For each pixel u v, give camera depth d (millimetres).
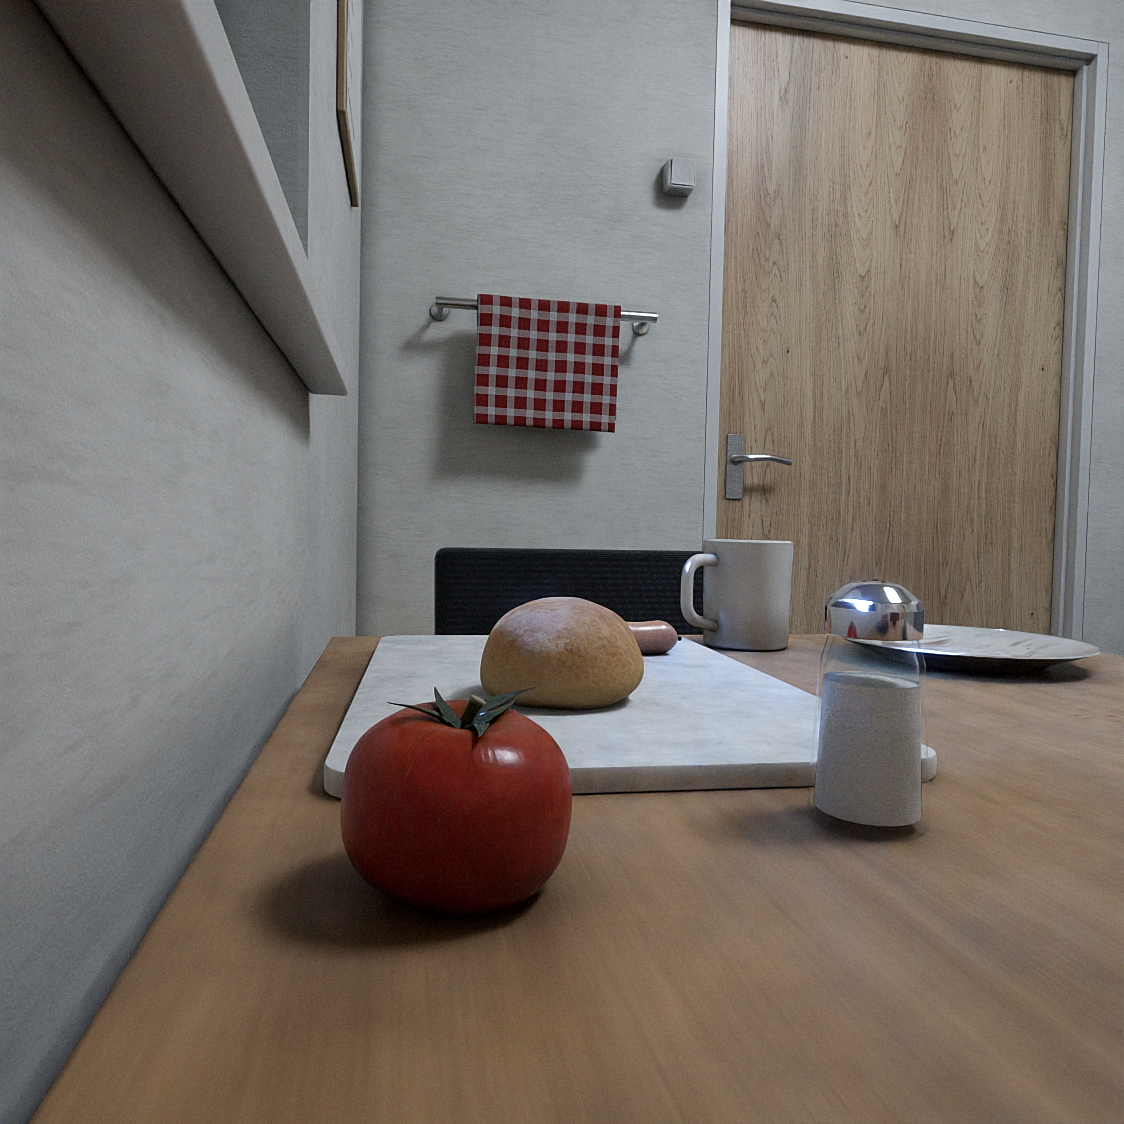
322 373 679
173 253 327
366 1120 140
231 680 450
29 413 203
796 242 1884
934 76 1935
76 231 231
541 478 1730
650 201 1753
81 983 242
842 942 205
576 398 1651
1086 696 531
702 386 1792
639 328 1754
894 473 1956
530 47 1690
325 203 926
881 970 192
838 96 1889
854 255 1913
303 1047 159
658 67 1744
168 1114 141
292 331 531
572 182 1718
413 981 183
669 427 1781
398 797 202
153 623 307
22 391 199
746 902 226
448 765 205
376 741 216
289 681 685
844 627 280
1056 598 2039
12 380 194
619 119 1732
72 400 230
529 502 1727
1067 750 395
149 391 299
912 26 1862
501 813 204
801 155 1877
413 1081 150
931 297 1957
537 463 1727
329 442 1018
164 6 197
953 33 1885
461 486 1698
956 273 1967
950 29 1875
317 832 270
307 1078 150
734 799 312
